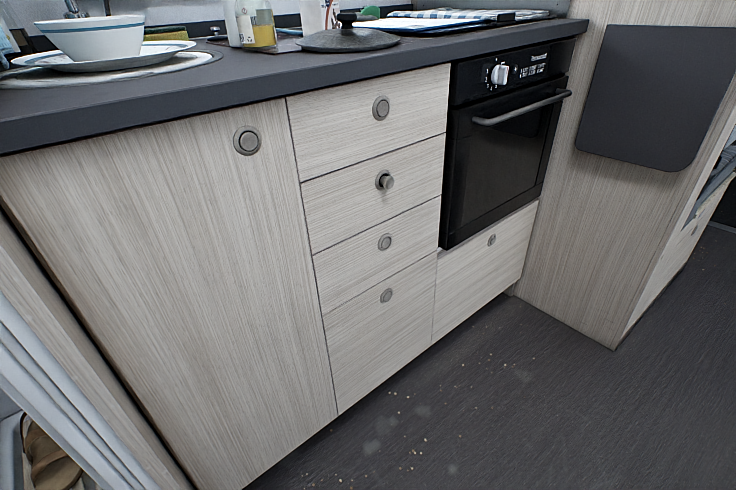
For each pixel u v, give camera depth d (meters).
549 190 1.152
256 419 0.752
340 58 0.545
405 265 0.860
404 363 1.061
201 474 0.716
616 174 0.988
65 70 0.522
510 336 1.268
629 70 0.845
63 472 0.872
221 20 0.928
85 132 0.373
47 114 0.349
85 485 0.901
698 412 1.020
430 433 1.005
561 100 0.968
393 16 1.024
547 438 0.980
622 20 0.851
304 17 0.720
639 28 0.803
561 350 1.210
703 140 0.824
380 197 0.712
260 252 0.589
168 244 0.491
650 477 0.893
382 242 0.765
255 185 0.535
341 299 0.764
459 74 0.695
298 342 0.735
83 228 0.422
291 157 0.554
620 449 0.949
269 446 0.817
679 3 0.769
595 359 1.176
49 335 0.388
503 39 0.719
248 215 0.548
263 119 0.502
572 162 1.064
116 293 0.475
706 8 0.742
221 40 0.824
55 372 0.415
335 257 0.702
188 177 0.472
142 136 0.421
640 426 0.995
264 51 0.629
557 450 0.954
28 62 0.532
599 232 1.083
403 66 0.592
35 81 0.489
